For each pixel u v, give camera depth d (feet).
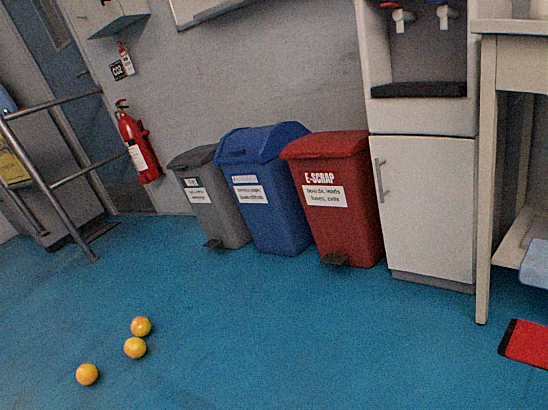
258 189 3.514
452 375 2.974
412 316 3.467
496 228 3.839
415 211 3.081
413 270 3.638
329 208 3.473
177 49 3.146
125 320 3.543
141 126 4.304
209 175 3.590
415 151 2.623
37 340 3.331
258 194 3.577
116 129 4.627
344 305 3.591
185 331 3.360
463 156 2.545
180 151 4.588
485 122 1.969
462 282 3.609
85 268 4.709
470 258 3.294
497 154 3.075
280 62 3.159
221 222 4.166
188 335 3.314
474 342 3.235
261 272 4.091
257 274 4.064
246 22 2.796
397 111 2.392
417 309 3.539
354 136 3.009
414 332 3.315
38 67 3.720
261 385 2.868
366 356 3.107
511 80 1.723
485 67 1.697
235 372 2.963
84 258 5.031
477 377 2.964
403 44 2.232
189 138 4.334
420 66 2.353
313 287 3.823
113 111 4.170
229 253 4.504
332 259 3.854
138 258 4.711
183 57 3.234
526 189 3.593
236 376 2.931
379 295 3.698
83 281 4.368
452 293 3.719
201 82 3.513
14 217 6.296
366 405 2.758
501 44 1.572
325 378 2.933
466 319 3.443
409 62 2.344
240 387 2.847
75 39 3.103
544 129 3.121
